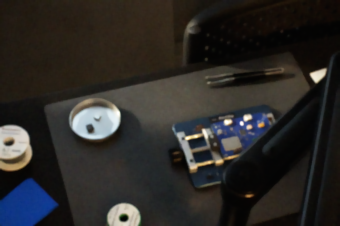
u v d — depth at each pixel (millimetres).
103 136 1004
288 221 943
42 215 923
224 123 999
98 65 1714
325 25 1207
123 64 1734
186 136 1004
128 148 997
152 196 953
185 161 978
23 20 1584
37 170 970
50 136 1004
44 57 1656
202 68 1092
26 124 1014
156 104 1045
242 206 690
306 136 719
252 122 1003
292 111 737
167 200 951
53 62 1671
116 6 1634
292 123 726
